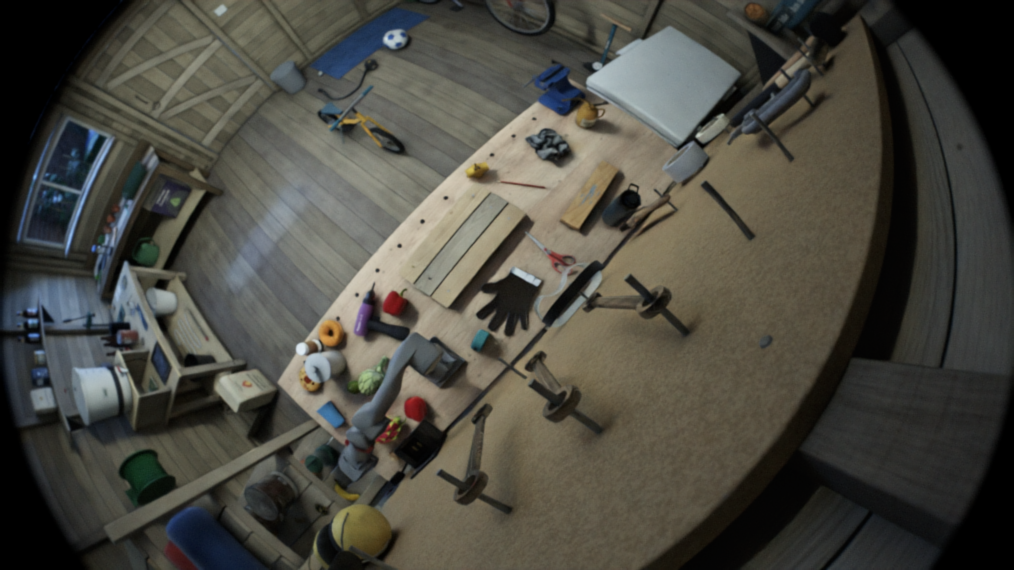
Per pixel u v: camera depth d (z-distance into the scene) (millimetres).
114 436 791
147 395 1033
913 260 86
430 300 1084
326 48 2018
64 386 533
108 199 1067
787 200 176
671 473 113
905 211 99
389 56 2029
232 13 914
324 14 1632
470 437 531
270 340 1993
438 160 2003
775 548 78
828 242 111
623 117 1091
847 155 116
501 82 2012
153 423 1187
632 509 112
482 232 1053
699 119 1139
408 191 2001
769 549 81
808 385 81
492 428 457
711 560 102
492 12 1668
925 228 77
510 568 133
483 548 173
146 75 704
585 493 151
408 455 698
